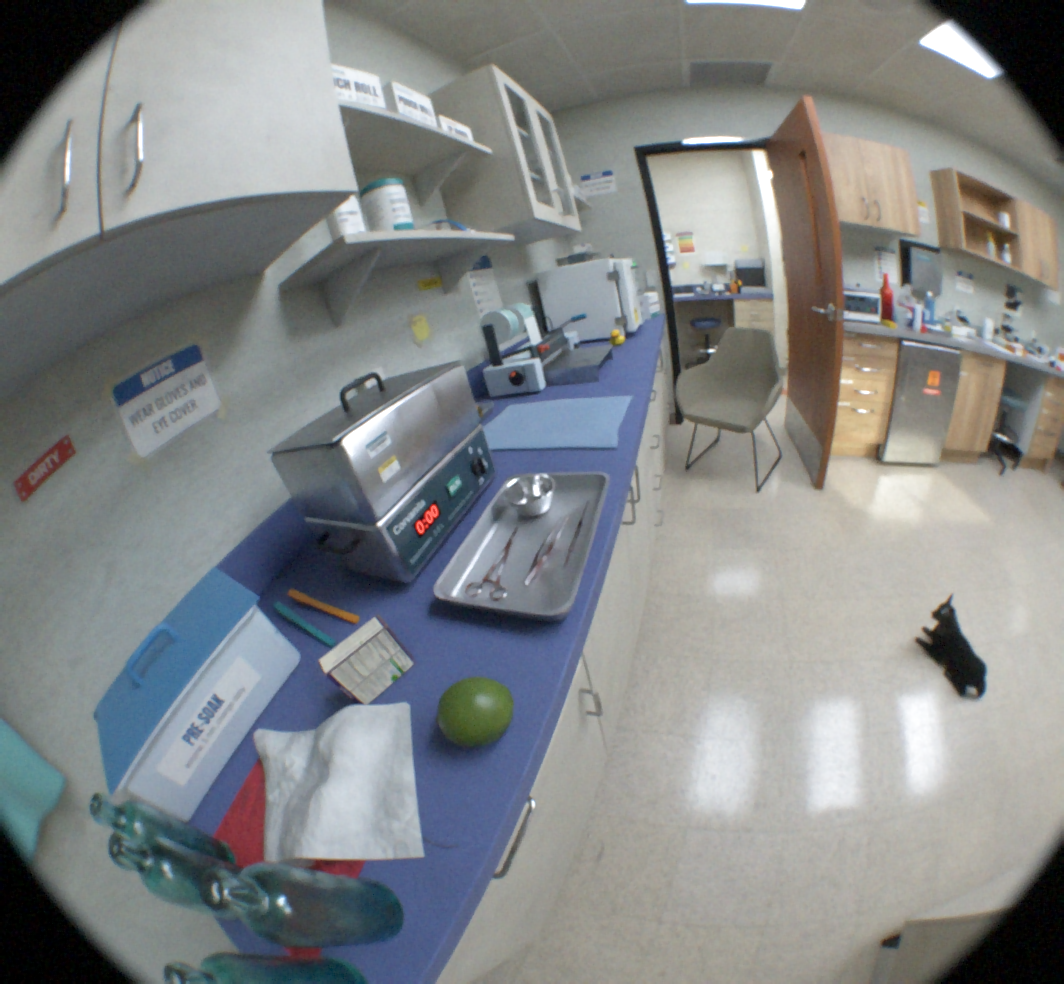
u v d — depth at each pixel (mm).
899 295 1378
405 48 560
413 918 135
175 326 358
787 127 851
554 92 1299
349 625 438
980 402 1035
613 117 1486
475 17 524
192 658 259
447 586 445
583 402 930
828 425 1454
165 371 357
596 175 1808
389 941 112
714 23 475
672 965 306
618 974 318
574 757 536
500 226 982
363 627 335
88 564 238
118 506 298
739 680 1016
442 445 524
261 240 358
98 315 182
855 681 816
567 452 717
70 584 200
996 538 828
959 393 1120
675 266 3448
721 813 670
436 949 111
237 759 258
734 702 957
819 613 1098
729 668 1067
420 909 143
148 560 346
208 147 145
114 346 256
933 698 584
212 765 229
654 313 2081
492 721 254
